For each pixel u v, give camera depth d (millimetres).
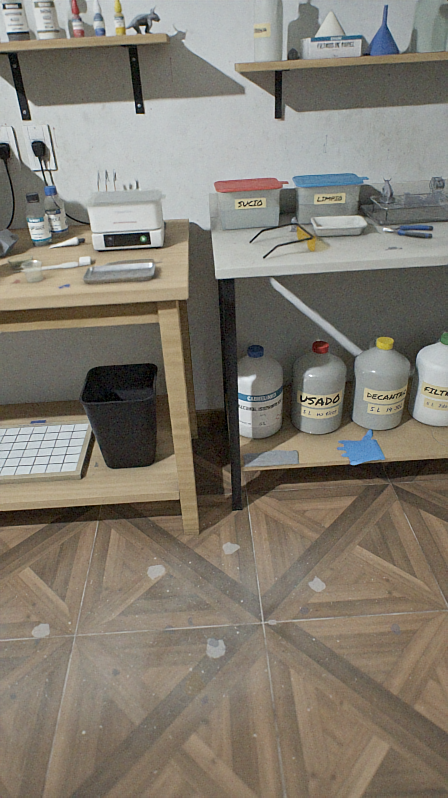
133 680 1238
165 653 1290
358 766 1067
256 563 1505
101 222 1341
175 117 1508
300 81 1473
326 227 1379
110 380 1631
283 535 1587
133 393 1654
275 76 1454
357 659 1254
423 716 1141
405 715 1144
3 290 1185
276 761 1082
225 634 1325
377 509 1658
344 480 1777
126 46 1272
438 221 1474
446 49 1447
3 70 1430
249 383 1601
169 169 1581
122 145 1541
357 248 1314
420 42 1436
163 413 1844
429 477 1769
